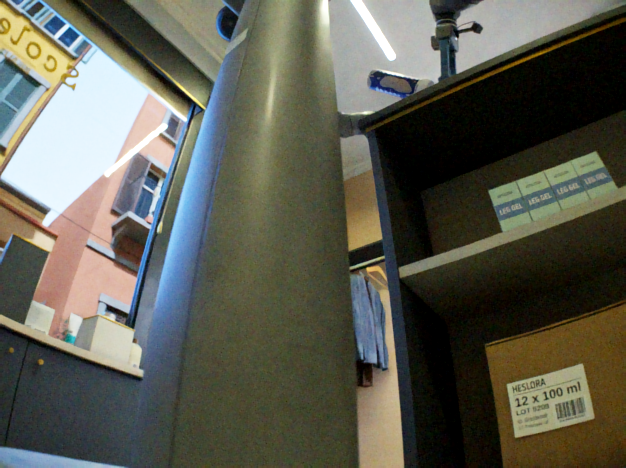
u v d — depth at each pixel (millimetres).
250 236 239
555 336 408
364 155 3769
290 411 183
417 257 691
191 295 220
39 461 145
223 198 260
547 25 2463
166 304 230
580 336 387
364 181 3784
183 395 183
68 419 965
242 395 181
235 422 172
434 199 894
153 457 169
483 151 813
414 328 543
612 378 337
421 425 447
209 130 326
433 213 876
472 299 629
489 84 665
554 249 496
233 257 229
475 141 789
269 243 238
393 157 810
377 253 3059
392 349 2724
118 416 1117
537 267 539
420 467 403
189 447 166
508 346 440
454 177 887
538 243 482
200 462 160
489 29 2573
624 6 491
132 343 1410
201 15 2549
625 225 445
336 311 240
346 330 243
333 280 251
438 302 635
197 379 187
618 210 417
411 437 423
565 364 383
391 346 2742
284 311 214
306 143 306
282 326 208
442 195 885
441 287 587
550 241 478
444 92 686
